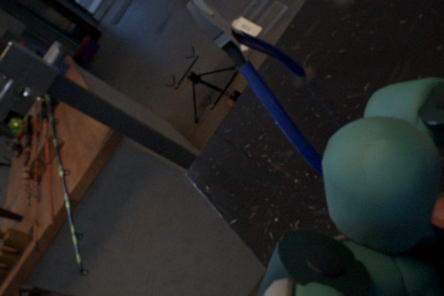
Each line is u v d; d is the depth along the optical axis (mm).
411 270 71
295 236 70
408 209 61
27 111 7080
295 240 69
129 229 1068
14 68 565
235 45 196
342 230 74
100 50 6179
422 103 95
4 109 6881
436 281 74
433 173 59
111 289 1114
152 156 1023
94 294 1091
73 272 1031
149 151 1067
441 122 86
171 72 3241
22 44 1807
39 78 587
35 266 970
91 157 917
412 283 70
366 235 69
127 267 1113
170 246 1163
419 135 62
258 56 2276
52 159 1188
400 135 61
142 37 4568
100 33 7022
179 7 4032
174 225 1140
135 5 5869
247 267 1375
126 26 5589
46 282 1002
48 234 924
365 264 67
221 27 192
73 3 7416
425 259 73
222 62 2600
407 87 101
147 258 1137
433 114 90
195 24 3391
